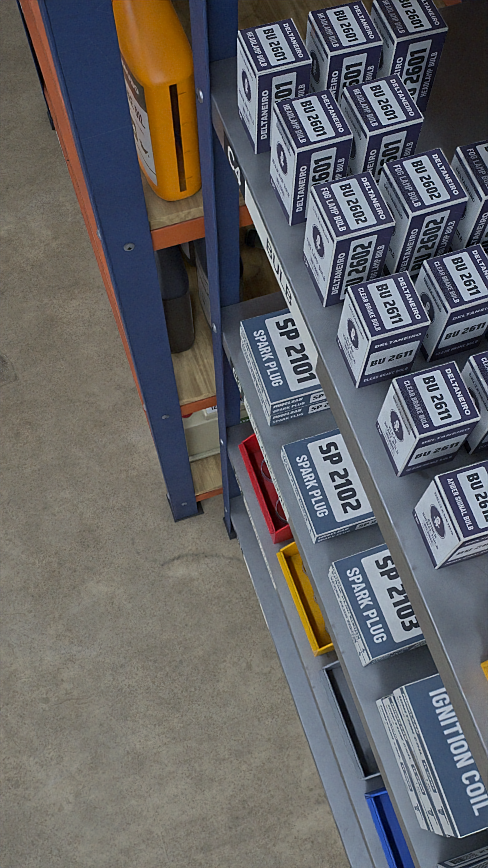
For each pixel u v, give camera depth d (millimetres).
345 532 844
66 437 1820
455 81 616
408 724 675
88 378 1877
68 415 1841
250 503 1240
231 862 1496
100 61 629
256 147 581
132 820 1523
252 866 1494
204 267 1136
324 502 833
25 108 2187
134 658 1637
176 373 1257
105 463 1797
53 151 2130
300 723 1591
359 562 775
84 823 1520
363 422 507
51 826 1518
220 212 795
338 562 775
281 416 882
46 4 570
